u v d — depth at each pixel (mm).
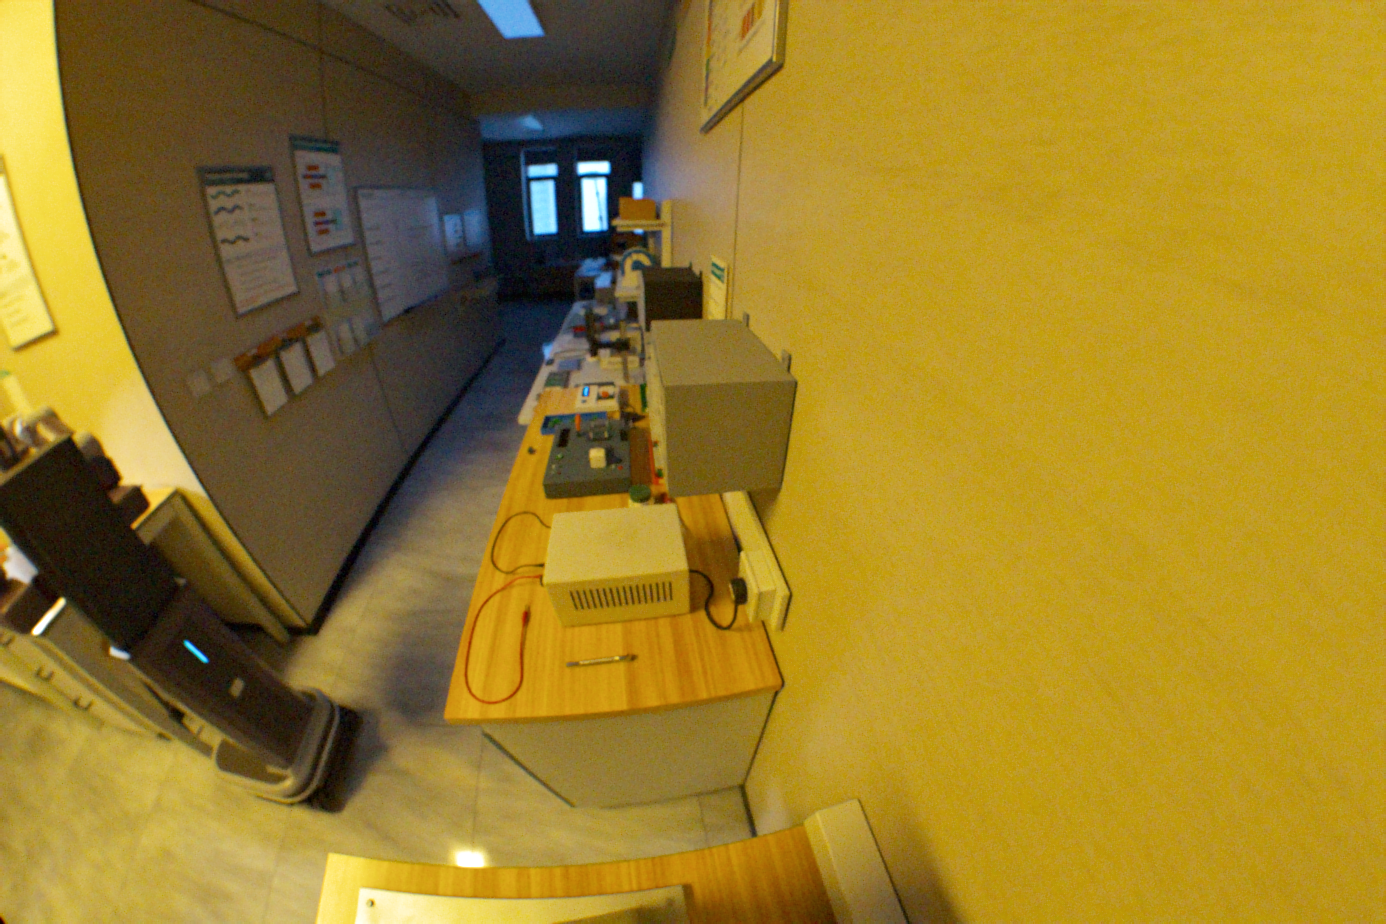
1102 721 128
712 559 835
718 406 480
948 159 204
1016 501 192
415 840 778
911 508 288
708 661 635
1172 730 95
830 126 330
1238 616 80
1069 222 140
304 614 1247
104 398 545
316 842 652
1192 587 99
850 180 316
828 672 445
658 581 644
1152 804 93
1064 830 131
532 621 667
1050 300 159
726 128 692
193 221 697
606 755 683
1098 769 124
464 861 771
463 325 3417
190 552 913
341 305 1603
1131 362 124
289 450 1296
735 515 802
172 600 469
